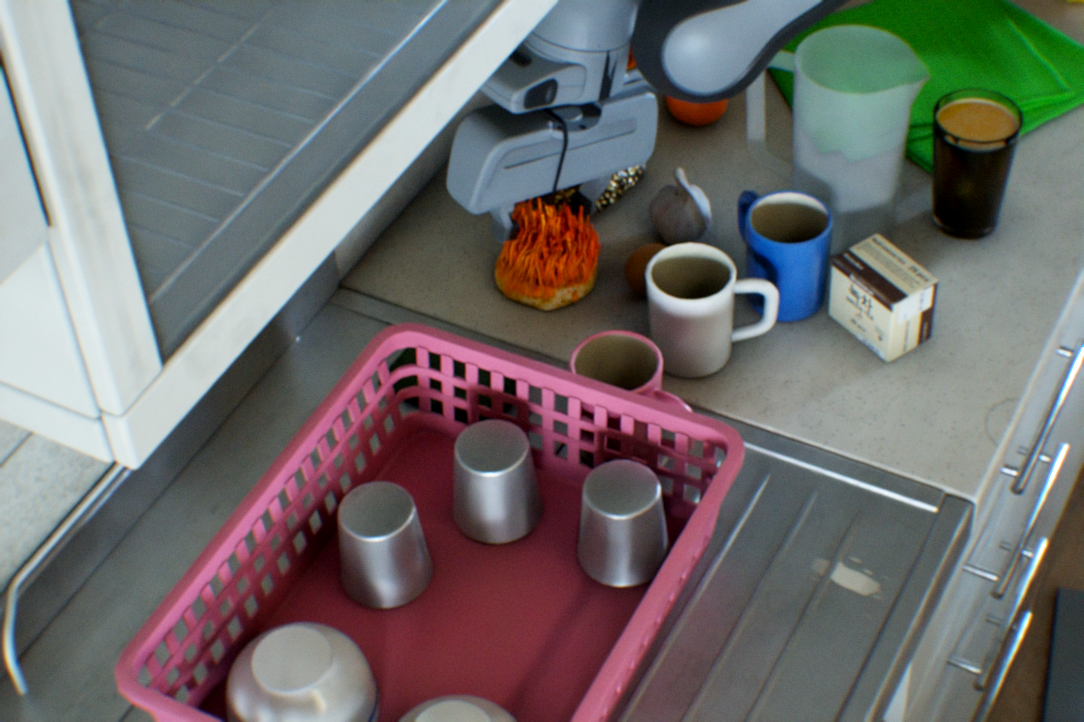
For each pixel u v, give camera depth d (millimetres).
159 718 1246
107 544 1425
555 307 1595
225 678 1337
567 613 1367
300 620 1374
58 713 1327
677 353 1511
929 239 1641
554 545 1414
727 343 1522
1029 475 1584
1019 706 2291
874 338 1533
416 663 1341
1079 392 2140
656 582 1260
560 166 1542
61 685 1345
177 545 1435
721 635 1349
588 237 1600
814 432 1483
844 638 1342
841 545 1400
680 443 1382
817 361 1540
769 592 1375
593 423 1414
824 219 1548
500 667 1335
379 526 1339
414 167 1697
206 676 1318
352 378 1414
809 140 1749
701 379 1531
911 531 1409
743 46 1368
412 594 1378
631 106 1570
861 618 1354
